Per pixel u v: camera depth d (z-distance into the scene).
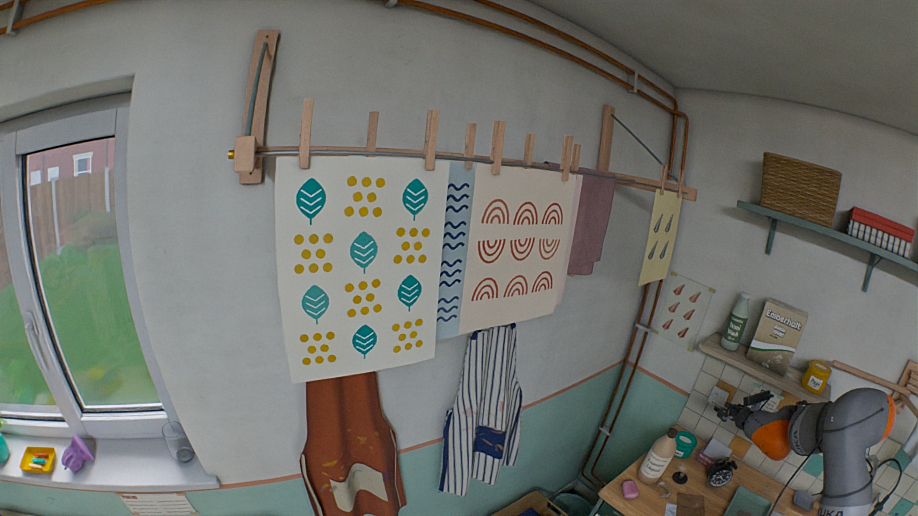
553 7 0.780
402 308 0.459
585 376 1.462
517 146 0.894
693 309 1.335
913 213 0.461
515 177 0.501
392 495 0.913
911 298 0.479
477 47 0.740
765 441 0.652
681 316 1.386
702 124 1.208
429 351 0.506
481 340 0.958
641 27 0.774
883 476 0.422
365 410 0.791
